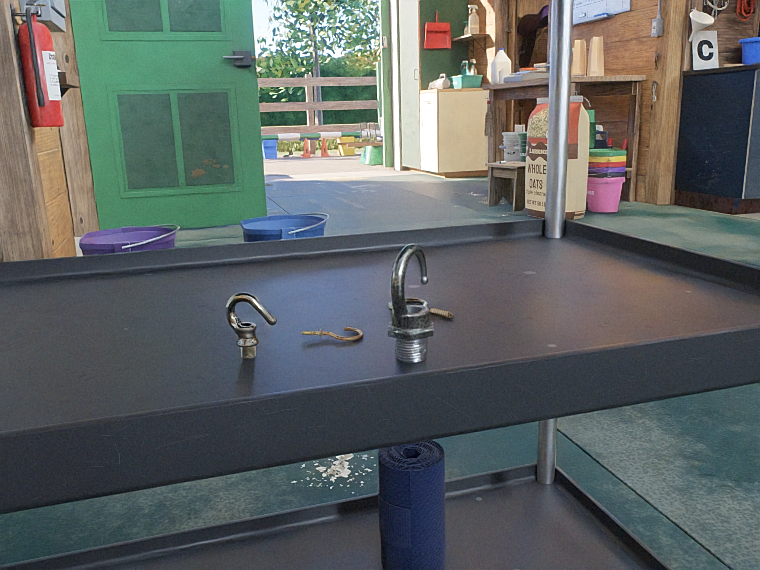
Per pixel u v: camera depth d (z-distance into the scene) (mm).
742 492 1171
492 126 5537
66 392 409
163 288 654
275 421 343
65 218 2874
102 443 320
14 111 2258
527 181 4197
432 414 369
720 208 4161
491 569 766
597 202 4317
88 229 3992
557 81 804
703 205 4294
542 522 850
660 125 4462
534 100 7708
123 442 322
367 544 817
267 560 793
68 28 3723
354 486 1227
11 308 599
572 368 389
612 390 401
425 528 730
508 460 1302
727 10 4329
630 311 536
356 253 791
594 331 491
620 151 4190
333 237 785
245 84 4016
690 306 545
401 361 443
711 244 3241
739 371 427
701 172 4274
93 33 3723
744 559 999
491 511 877
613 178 4224
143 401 392
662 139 4461
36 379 431
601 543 806
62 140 3843
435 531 738
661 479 1219
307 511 858
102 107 3821
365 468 1288
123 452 323
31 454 311
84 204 3954
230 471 343
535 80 4742
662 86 4407
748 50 4217
